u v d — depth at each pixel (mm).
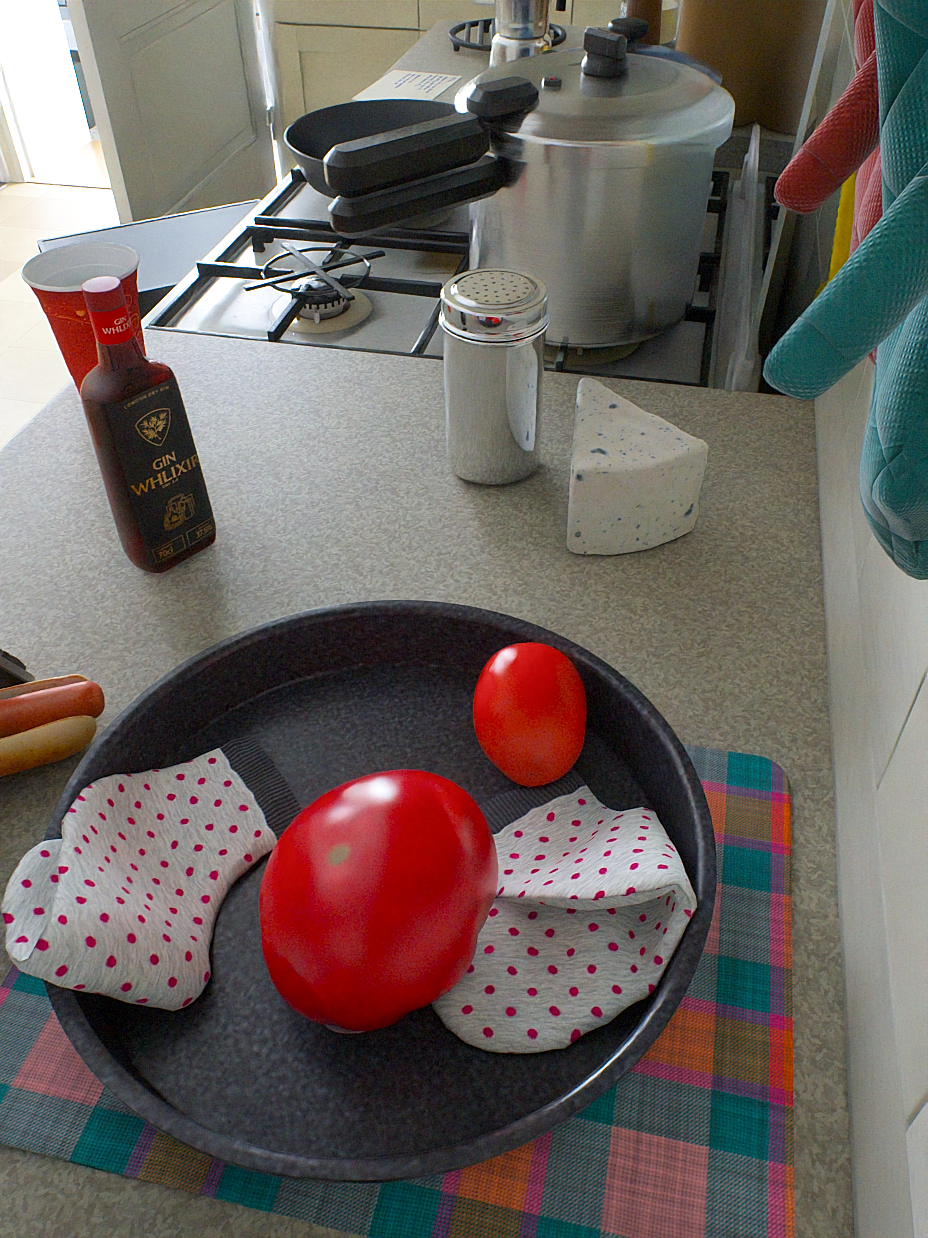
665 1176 371
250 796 488
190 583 623
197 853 464
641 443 610
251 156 3196
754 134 1183
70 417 766
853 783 486
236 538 656
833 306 284
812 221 1089
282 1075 397
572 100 770
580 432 623
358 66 2673
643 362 933
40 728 494
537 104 772
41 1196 369
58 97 3741
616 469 595
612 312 850
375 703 542
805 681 558
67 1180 373
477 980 417
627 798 494
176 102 2705
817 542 649
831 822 489
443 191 763
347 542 652
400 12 2557
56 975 375
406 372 814
